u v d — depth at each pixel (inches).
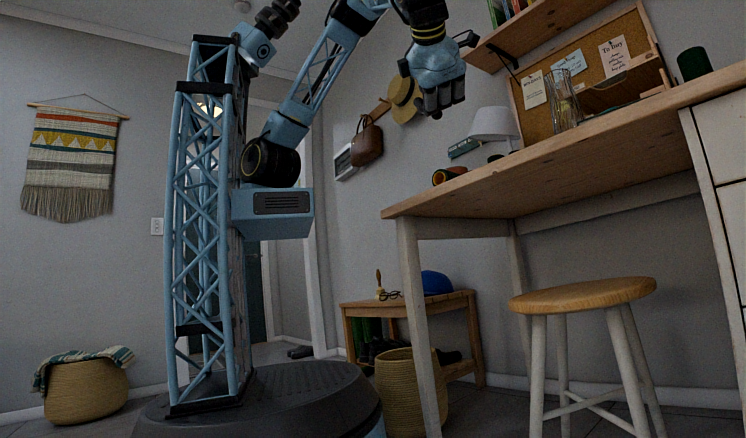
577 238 46.72
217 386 26.64
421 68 21.56
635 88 32.06
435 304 53.36
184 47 83.28
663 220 38.44
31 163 55.56
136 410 53.32
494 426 40.06
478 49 51.07
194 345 116.04
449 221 42.67
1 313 48.03
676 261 37.13
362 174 90.80
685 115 17.38
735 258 15.43
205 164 36.33
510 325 54.34
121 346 56.97
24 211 53.72
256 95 98.43
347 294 95.49
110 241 64.56
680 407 34.75
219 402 23.14
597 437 32.75
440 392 40.79
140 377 62.77
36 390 43.69
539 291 31.21
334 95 107.96
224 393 24.44
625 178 34.69
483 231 46.94
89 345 57.47
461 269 62.79
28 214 54.15
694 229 35.82
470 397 51.84
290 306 134.47
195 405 22.26
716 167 16.23
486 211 42.53
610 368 42.06
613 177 33.39
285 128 33.45
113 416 49.98
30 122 56.51
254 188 30.06
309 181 105.78
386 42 85.69
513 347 53.68
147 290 68.07
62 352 51.11
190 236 124.28
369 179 87.93
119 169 68.46
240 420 20.76
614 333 23.07
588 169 28.82
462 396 52.79
